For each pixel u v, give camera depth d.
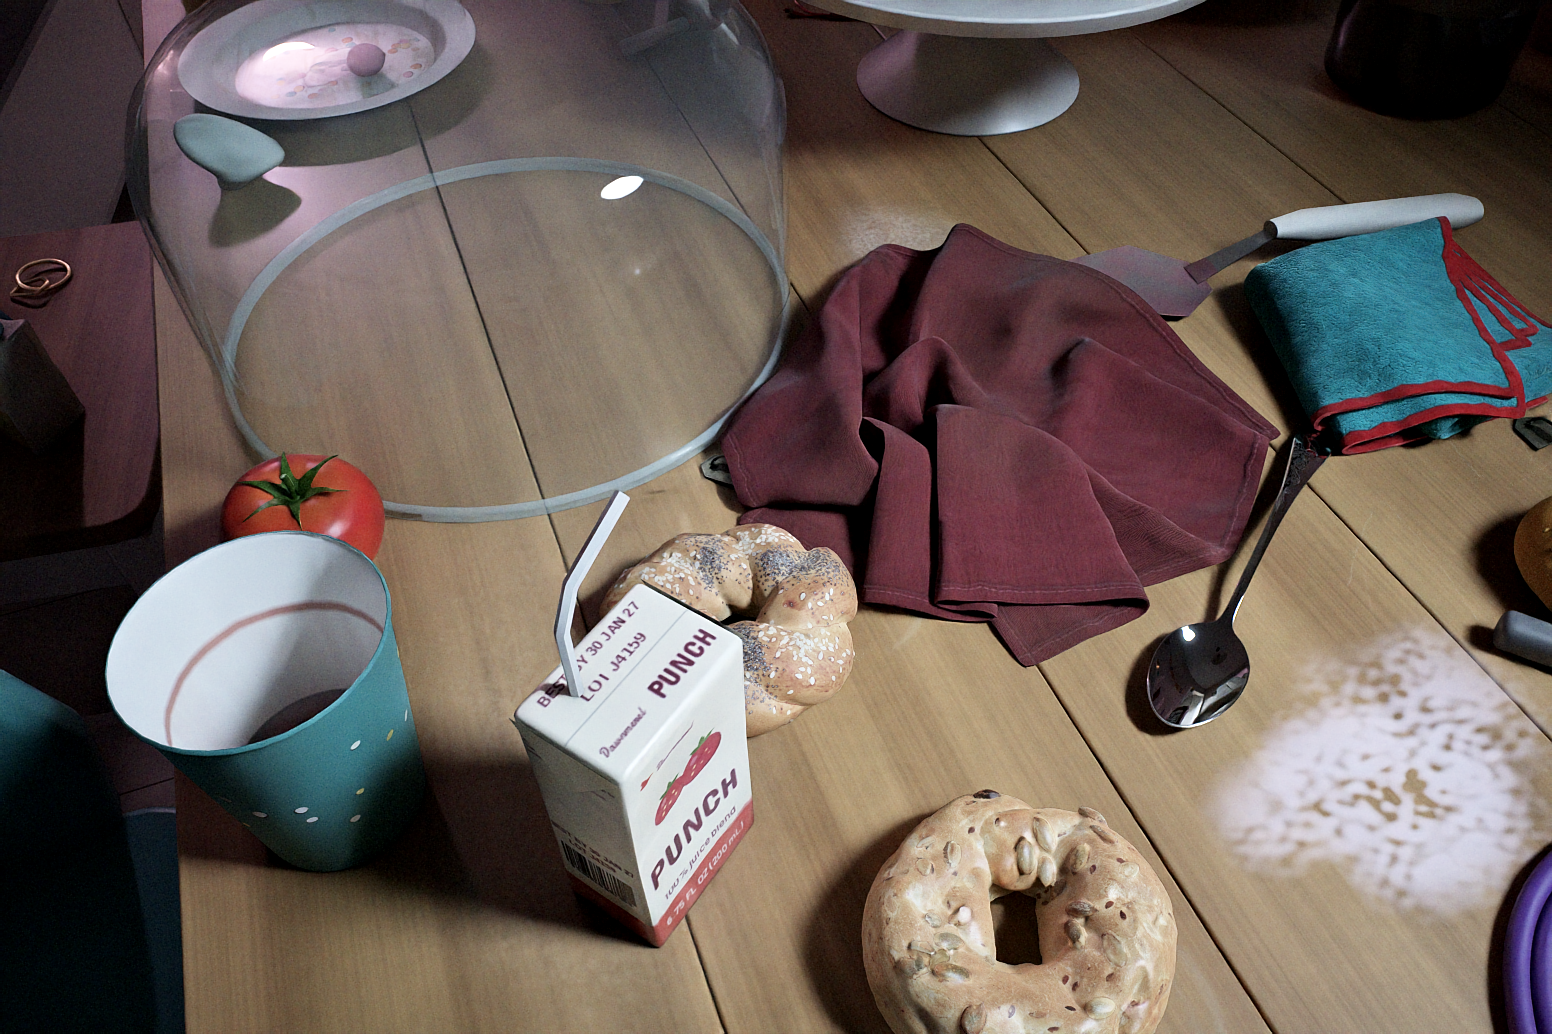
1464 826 0.390
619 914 0.365
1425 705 0.422
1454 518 0.482
